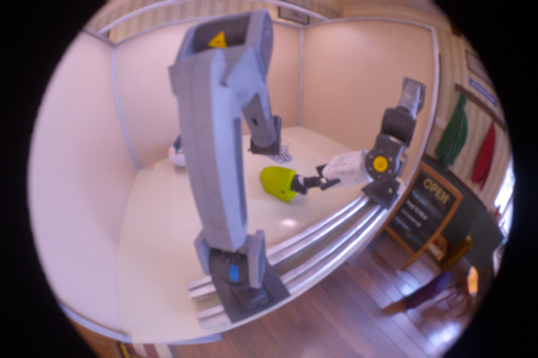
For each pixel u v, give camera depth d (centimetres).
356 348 51.9
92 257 17.4
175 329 19.2
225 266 17.5
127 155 62.5
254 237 17.6
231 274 17.2
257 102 21.0
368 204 51.4
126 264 29.5
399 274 94.2
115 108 46.5
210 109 8.8
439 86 62.0
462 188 69.5
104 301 12.9
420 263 94.3
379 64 48.9
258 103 21.2
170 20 53.2
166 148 82.5
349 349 53.1
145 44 38.3
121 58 33.5
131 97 52.6
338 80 77.0
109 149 42.2
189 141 10.1
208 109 8.8
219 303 27.1
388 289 86.3
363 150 29.0
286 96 106.6
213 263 17.7
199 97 8.5
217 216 13.2
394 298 77.1
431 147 103.0
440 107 73.8
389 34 32.3
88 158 25.6
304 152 85.2
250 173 68.9
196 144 10.1
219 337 64.8
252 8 77.4
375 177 21.6
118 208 43.0
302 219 47.8
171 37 45.0
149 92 58.2
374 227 42.8
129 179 60.8
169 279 29.9
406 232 100.5
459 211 74.7
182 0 21.2
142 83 52.4
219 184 11.5
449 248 84.4
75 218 15.0
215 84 8.1
